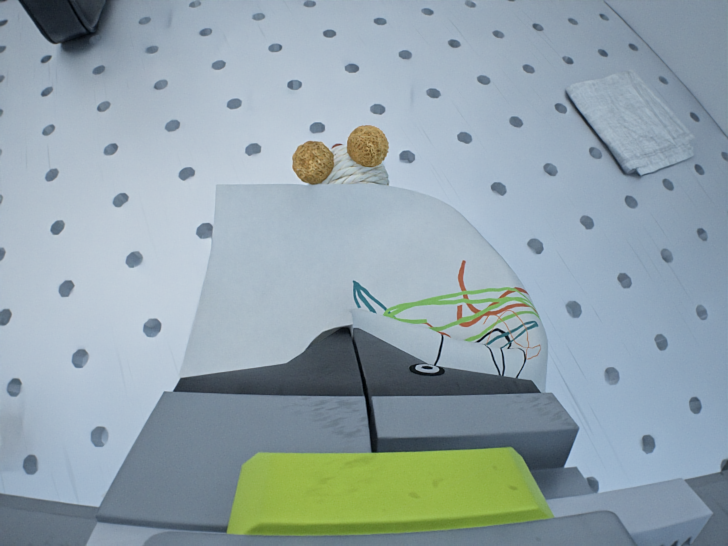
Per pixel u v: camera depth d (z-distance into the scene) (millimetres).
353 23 343
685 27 327
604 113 318
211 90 304
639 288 270
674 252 283
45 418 211
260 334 236
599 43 366
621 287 269
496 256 224
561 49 355
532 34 359
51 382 219
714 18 297
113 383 222
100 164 274
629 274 273
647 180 306
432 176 288
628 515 51
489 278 212
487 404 73
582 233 282
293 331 233
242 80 310
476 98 320
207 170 278
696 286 274
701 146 328
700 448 232
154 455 55
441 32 347
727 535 55
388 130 300
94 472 204
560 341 252
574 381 243
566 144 310
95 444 211
